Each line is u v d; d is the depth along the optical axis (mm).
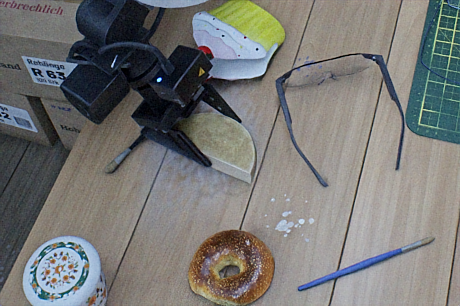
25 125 2140
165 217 1062
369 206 1050
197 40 1166
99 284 917
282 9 1281
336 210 1049
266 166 1099
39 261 913
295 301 976
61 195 1095
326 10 1272
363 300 971
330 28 1248
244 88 1187
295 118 1146
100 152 1134
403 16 1252
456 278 979
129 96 1193
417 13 1254
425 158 1089
